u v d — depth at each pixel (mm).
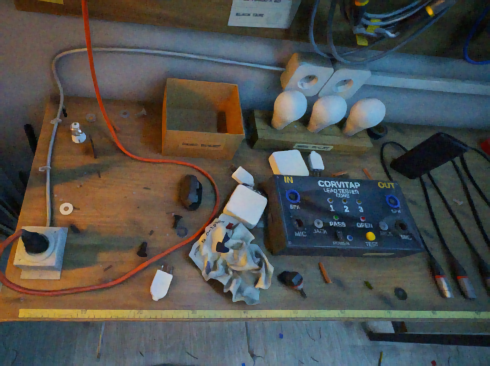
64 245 557
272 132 701
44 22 560
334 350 1328
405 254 609
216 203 638
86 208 604
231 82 702
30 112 792
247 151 722
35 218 581
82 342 1220
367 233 579
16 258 495
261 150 729
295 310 562
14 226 1162
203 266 577
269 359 1278
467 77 692
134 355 1222
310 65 605
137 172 657
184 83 676
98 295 532
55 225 580
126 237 587
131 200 624
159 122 729
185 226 613
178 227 608
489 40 584
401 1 512
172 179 660
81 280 540
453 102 768
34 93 728
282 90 725
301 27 554
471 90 706
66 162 646
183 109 752
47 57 632
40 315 505
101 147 675
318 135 715
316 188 618
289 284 565
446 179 761
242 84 707
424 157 682
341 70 614
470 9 527
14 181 1157
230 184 673
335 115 635
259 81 699
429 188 741
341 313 571
